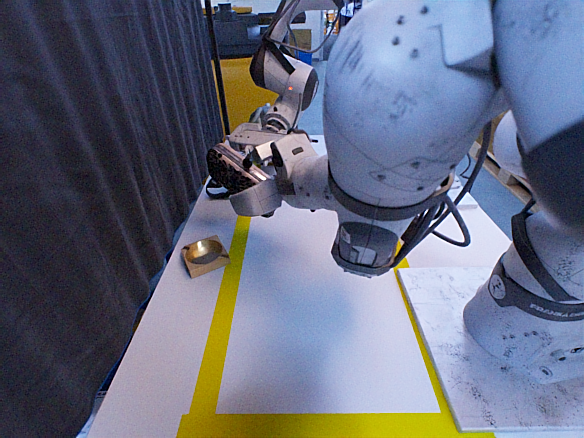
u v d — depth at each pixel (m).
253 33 1.938
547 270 0.389
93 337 0.450
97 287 0.454
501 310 0.462
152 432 0.422
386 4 0.146
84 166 0.437
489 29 0.120
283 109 0.789
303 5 0.682
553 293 0.395
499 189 2.422
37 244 0.354
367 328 0.548
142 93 0.624
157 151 0.690
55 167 0.389
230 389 0.467
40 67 0.364
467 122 0.146
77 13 0.437
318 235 0.768
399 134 0.148
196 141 0.951
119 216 0.536
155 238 0.661
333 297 0.607
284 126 0.788
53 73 0.387
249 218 0.834
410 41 0.135
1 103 0.314
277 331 0.547
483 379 0.456
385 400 0.449
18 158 0.329
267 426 0.425
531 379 0.454
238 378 0.480
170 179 0.749
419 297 0.584
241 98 2.083
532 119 0.109
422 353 0.507
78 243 0.419
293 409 0.442
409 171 0.178
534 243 0.395
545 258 0.386
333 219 0.823
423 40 0.134
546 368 0.460
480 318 0.501
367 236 0.287
